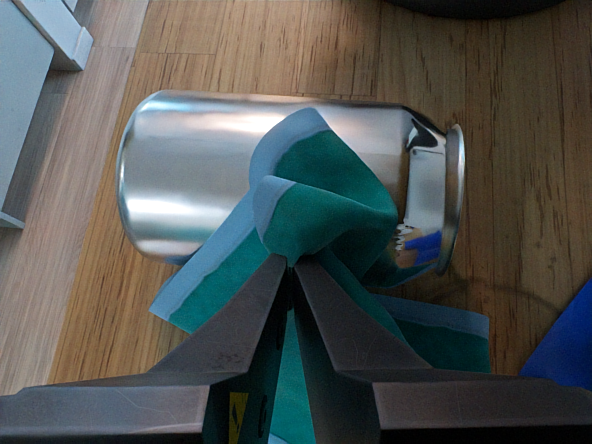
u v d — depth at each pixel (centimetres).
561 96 20.6
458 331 17.2
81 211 122.2
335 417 7.5
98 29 141.9
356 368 7.3
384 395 5.0
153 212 14.2
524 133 20.2
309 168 12.9
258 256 14.3
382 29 22.6
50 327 112.7
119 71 135.9
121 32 140.6
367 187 12.7
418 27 22.5
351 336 8.1
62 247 119.3
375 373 6.5
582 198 19.0
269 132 13.0
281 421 16.8
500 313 17.8
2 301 116.1
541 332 17.5
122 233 20.4
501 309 17.9
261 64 22.7
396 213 12.1
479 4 21.2
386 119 13.8
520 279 18.2
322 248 12.6
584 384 16.0
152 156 13.9
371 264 13.1
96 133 129.6
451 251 14.0
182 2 24.4
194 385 5.1
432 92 21.3
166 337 18.8
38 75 122.4
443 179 13.4
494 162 19.9
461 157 13.6
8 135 113.6
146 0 143.9
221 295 16.1
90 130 130.1
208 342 7.9
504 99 20.8
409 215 13.0
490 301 18.0
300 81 22.1
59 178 126.1
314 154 12.8
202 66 22.9
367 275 14.5
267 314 8.8
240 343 7.9
